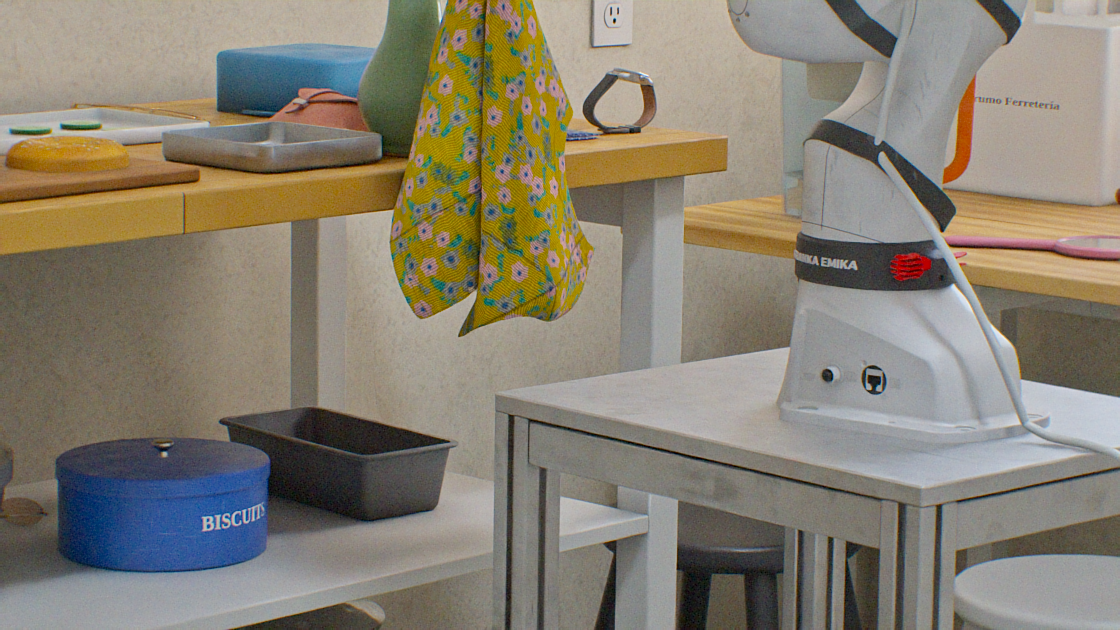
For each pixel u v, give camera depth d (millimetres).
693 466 2566
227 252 3680
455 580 4008
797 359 2639
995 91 4072
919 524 2398
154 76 3575
